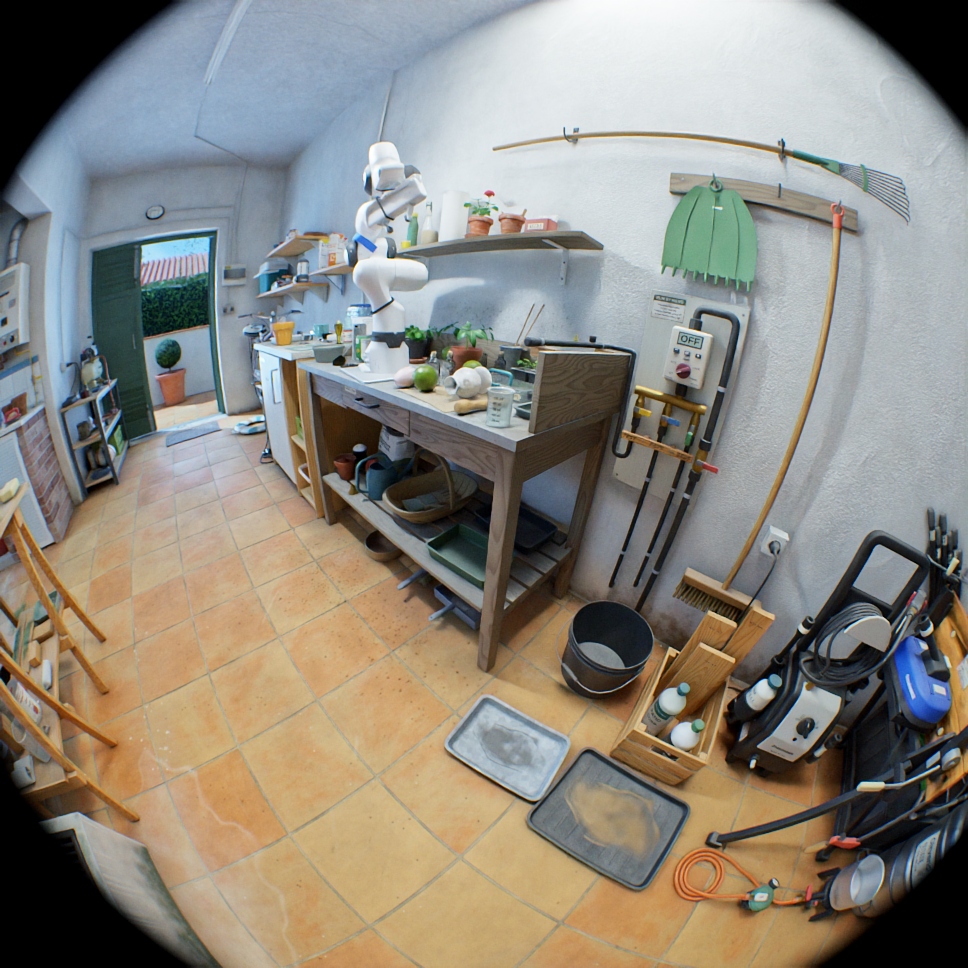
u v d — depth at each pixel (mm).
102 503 1334
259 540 1460
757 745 621
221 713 683
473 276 1281
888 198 267
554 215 943
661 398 917
